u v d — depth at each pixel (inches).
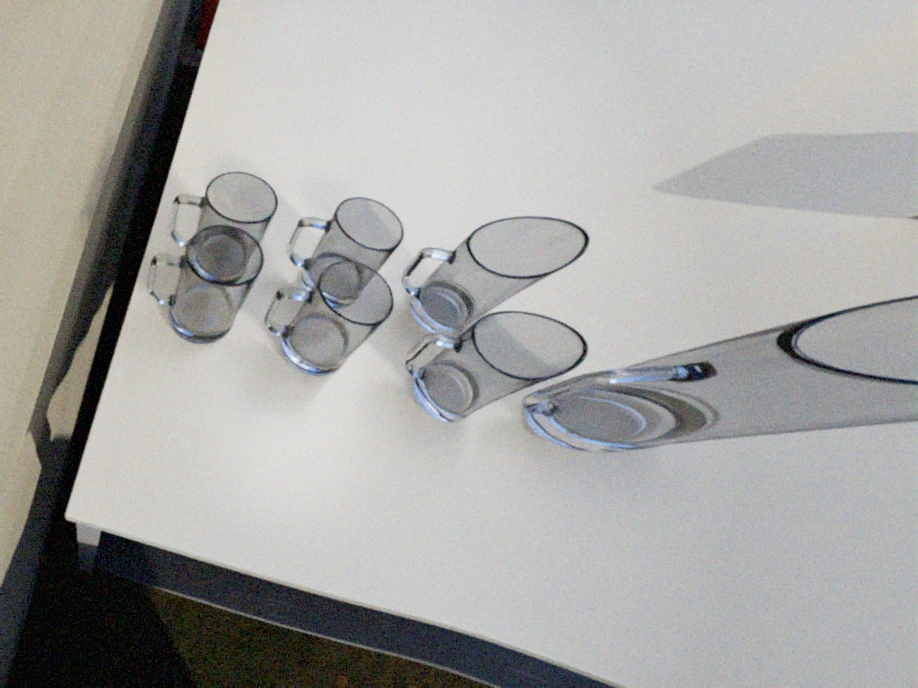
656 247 26.51
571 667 20.11
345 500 22.72
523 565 21.16
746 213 26.70
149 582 43.19
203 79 33.98
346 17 35.39
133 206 60.97
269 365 25.39
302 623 41.30
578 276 26.30
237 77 33.97
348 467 23.27
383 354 25.28
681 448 22.85
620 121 29.44
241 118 32.22
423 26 34.08
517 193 28.61
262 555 22.07
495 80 31.71
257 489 23.14
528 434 23.30
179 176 30.37
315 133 31.50
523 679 38.80
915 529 21.79
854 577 21.23
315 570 21.71
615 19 31.75
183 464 23.76
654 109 29.40
